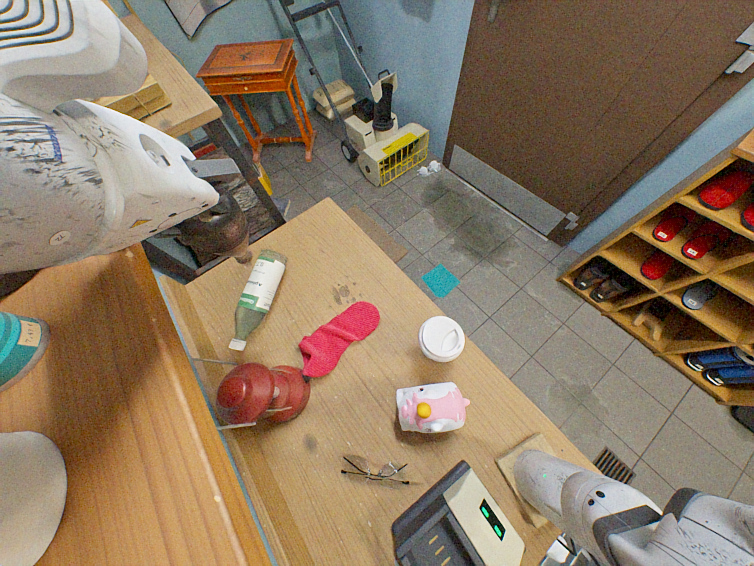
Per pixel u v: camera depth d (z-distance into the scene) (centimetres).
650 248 118.8
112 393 16.6
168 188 13.4
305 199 196.3
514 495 44.7
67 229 9.2
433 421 40.4
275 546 38.6
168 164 14.6
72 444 15.4
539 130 128.4
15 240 7.8
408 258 166.0
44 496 13.2
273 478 47.7
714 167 76.0
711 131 89.4
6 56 7.5
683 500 21.5
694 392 121.3
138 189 11.7
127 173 11.3
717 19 72.7
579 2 91.7
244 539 13.3
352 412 52.3
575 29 96.6
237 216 28.7
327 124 237.9
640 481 108.2
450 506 39.2
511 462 45.6
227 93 167.2
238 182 100.5
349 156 205.7
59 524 13.7
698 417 116.8
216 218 26.4
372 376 55.2
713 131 89.1
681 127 91.6
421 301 62.2
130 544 13.1
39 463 13.8
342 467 48.2
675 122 92.0
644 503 27.2
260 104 220.0
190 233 26.2
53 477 13.9
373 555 42.5
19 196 7.4
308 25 202.5
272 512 41.7
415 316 60.6
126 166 11.2
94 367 17.4
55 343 18.5
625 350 131.8
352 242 71.7
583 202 132.5
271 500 43.4
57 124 9.1
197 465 14.4
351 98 232.6
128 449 15.0
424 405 40.2
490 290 151.9
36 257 9.0
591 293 139.1
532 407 50.5
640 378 125.5
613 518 25.2
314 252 71.0
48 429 15.9
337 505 45.8
